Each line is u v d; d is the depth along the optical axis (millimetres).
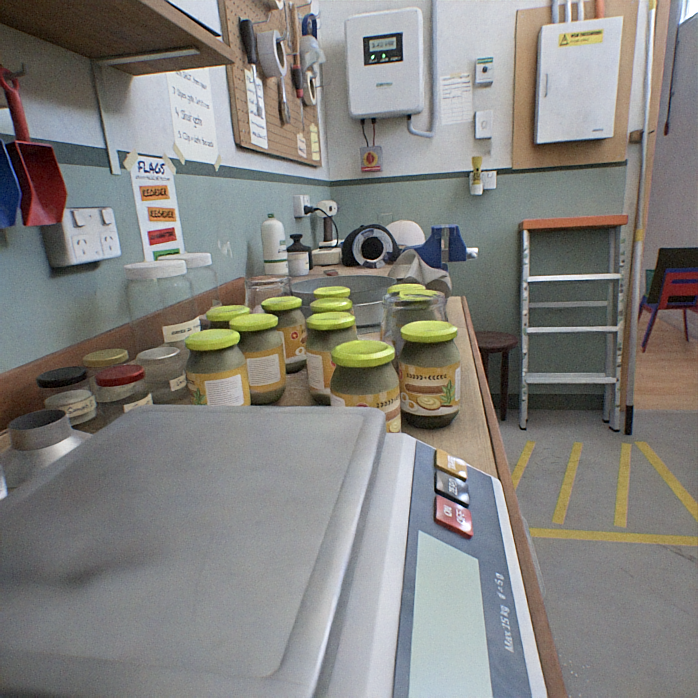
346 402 461
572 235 2371
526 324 2341
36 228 674
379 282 1178
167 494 280
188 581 213
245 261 1397
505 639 233
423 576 247
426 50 2253
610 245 2302
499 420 2550
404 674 194
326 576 209
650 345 3573
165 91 996
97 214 742
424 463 350
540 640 283
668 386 2837
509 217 2396
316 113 2128
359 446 319
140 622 193
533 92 2214
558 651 1255
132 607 200
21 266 649
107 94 822
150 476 300
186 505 268
